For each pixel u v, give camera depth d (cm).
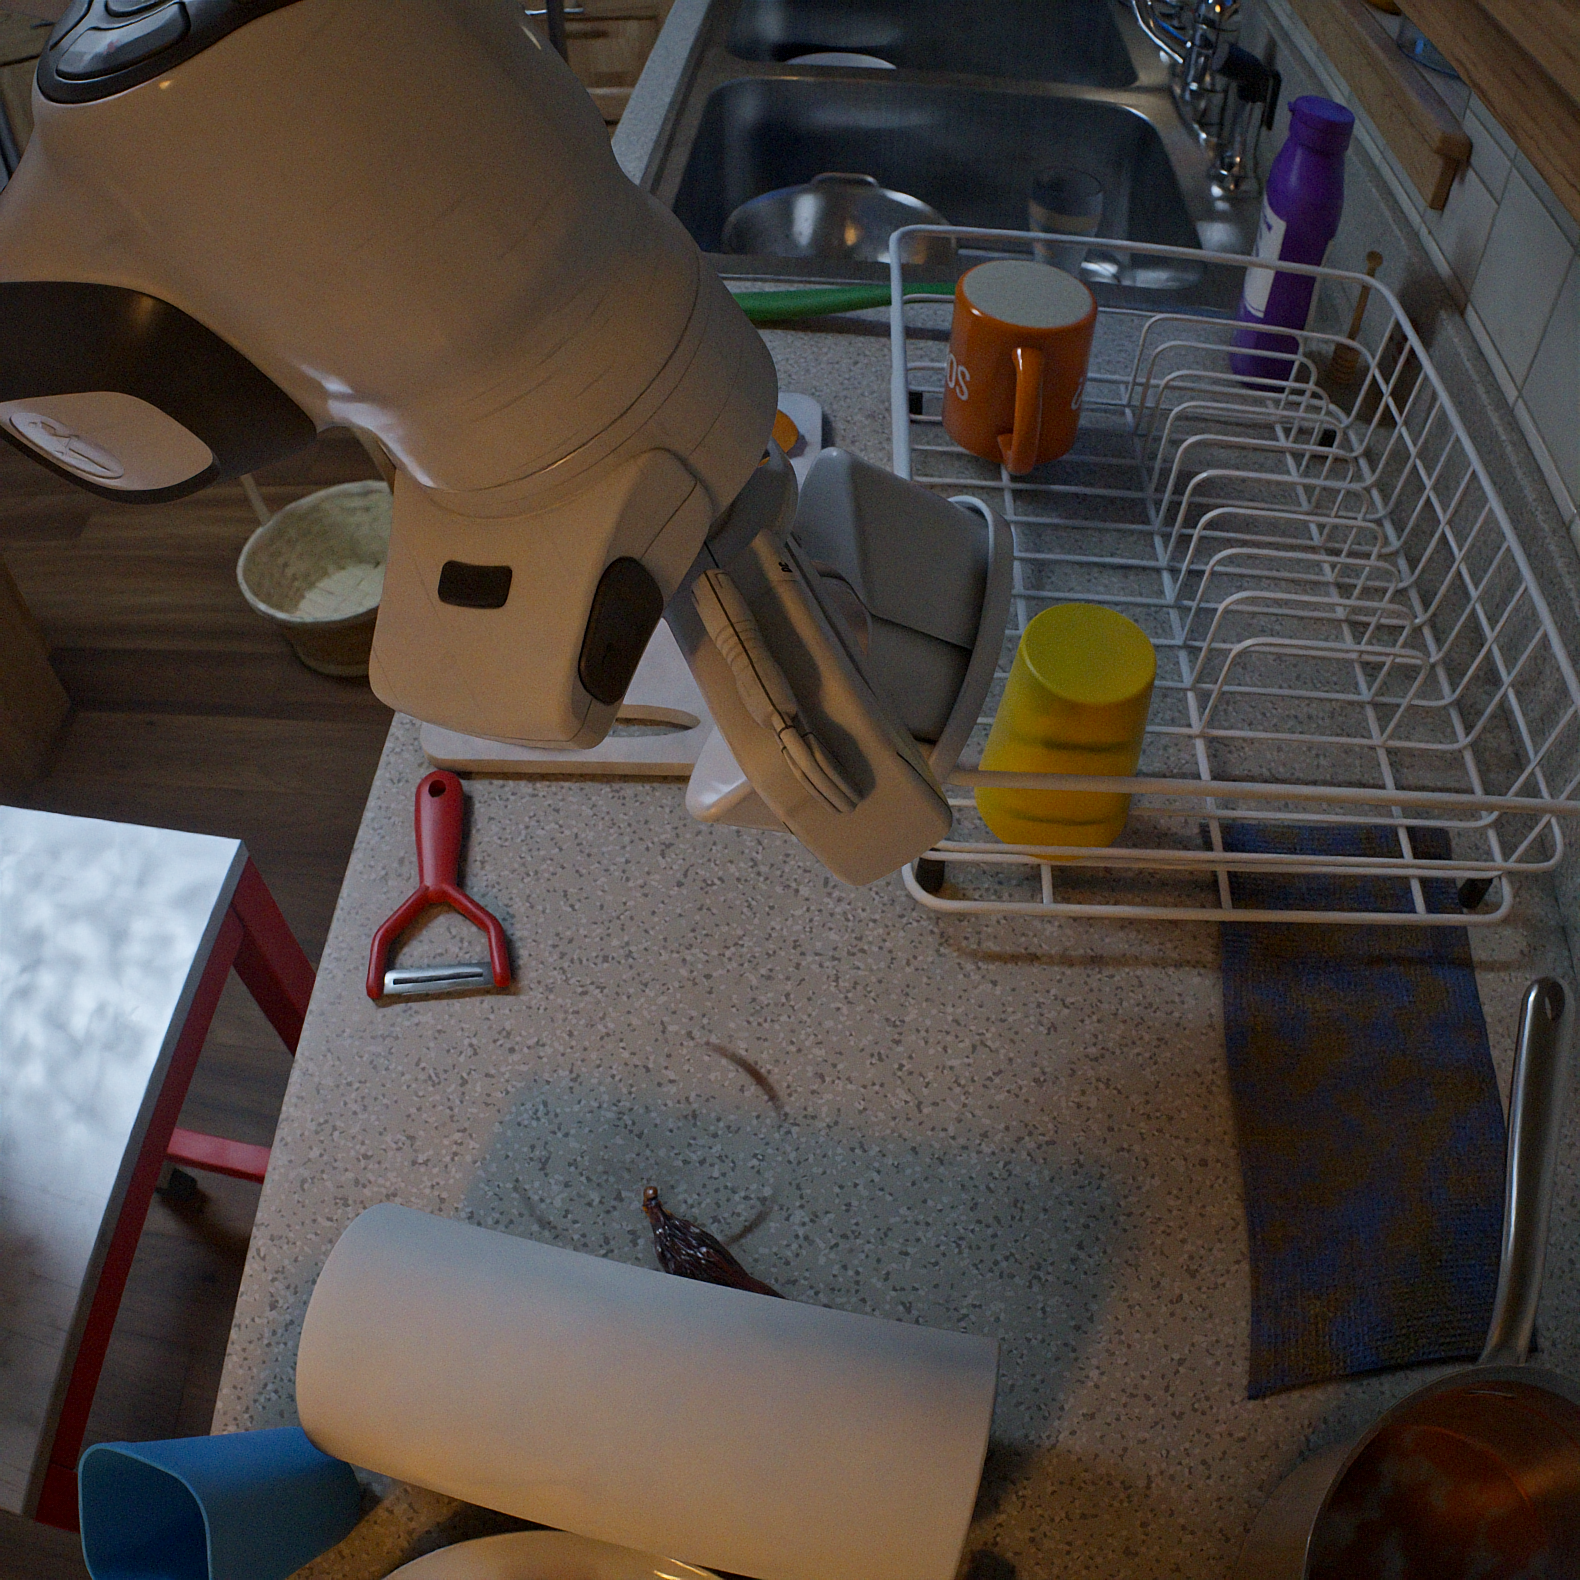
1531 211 64.6
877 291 85.5
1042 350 69.0
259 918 81.6
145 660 195.0
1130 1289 51.1
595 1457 38.7
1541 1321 48.9
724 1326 41.2
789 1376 39.6
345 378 24.6
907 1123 55.6
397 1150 54.8
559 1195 53.8
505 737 30.4
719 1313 41.8
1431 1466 45.3
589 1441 38.8
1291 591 73.7
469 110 20.7
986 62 146.1
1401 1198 52.5
